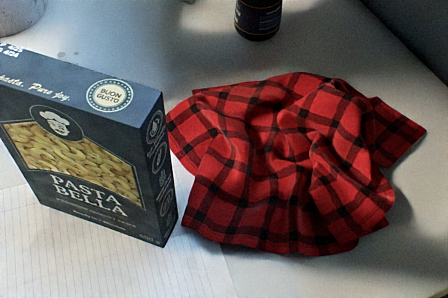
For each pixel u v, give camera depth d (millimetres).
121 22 659
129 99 328
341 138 512
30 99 336
